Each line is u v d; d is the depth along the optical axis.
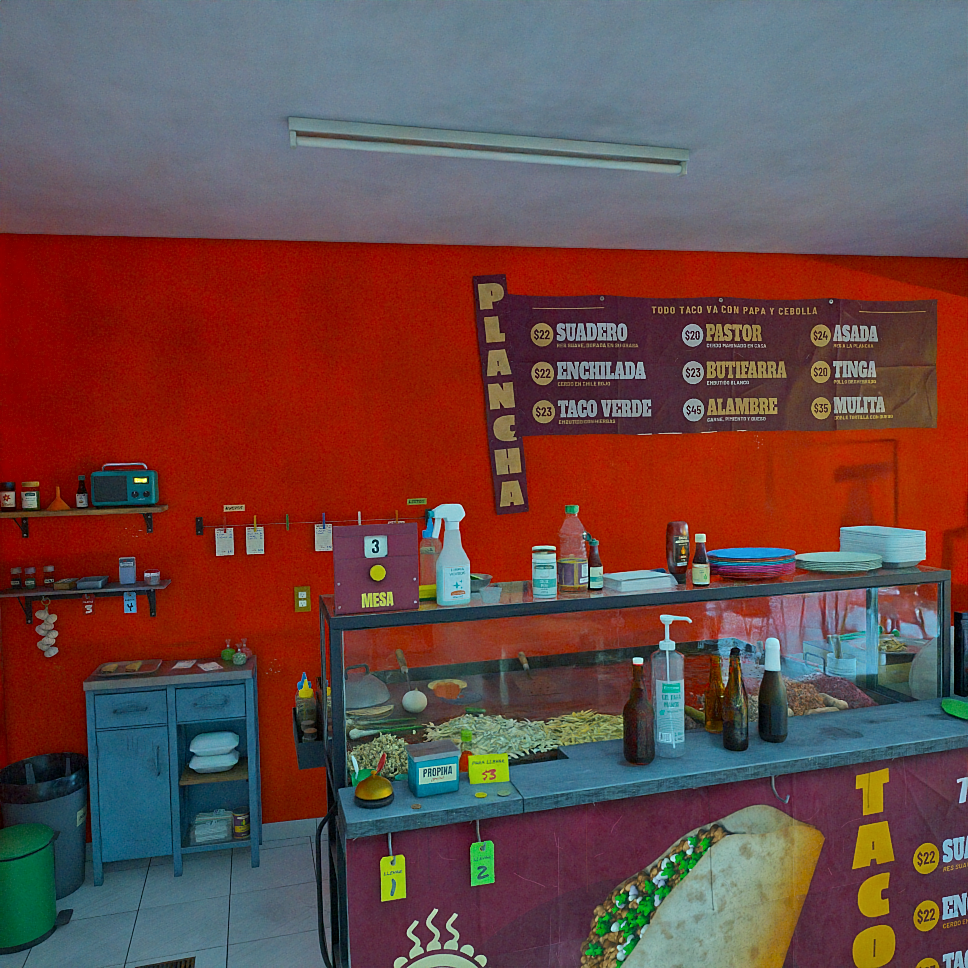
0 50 1.868
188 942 2.972
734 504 4.115
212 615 3.641
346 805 1.742
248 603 3.670
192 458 3.599
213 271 3.586
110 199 2.992
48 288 3.460
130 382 3.537
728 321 4.066
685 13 1.772
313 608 3.727
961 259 4.315
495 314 3.829
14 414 3.453
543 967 1.808
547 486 3.921
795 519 4.184
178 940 2.986
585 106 2.253
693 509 4.072
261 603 3.681
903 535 2.399
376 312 3.731
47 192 2.896
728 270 4.060
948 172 2.895
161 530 3.585
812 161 2.747
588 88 2.139
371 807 1.722
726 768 1.895
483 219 3.371
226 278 3.598
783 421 4.134
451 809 1.721
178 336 3.568
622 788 1.825
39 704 3.515
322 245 3.673
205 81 2.049
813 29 1.854
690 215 3.379
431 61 1.968
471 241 3.734
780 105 2.276
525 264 3.858
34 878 2.966
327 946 2.931
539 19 1.784
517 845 1.783
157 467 3.572
